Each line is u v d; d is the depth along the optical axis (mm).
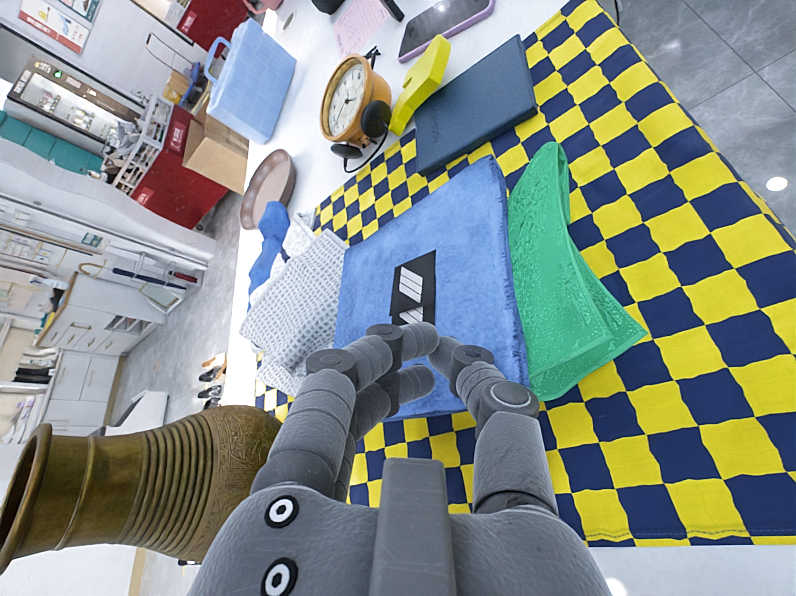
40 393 3916
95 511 279
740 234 227
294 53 887
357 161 553
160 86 6391
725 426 208
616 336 231
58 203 2666
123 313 3548
